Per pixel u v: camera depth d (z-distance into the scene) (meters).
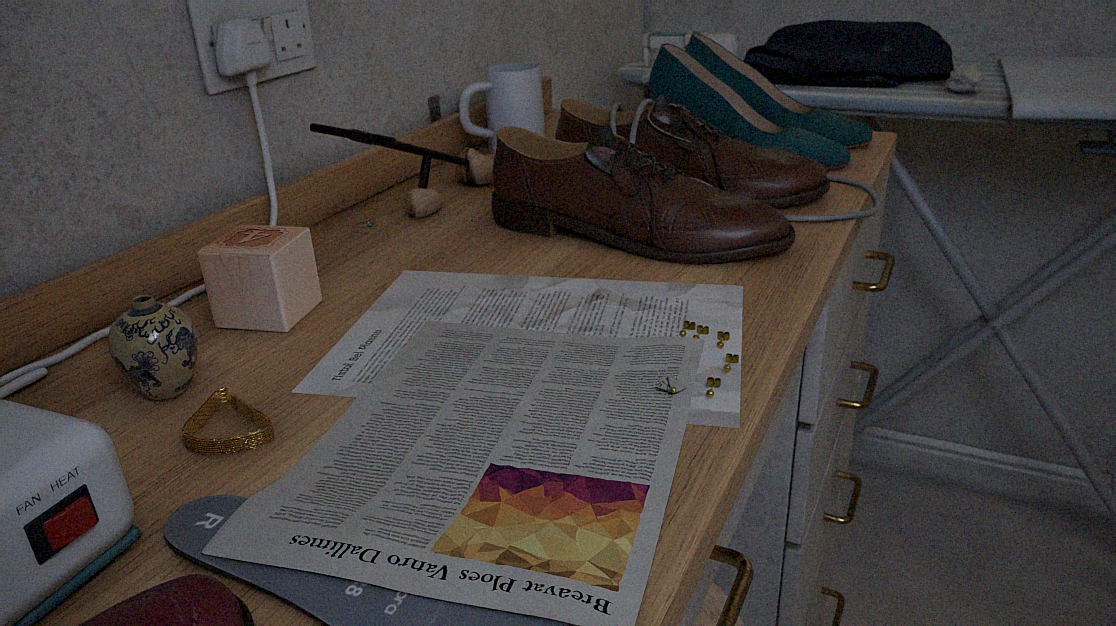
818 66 1.251
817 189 0.847
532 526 0.428
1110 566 1.552
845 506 1.735
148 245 0.693
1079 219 1.483
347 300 0.696
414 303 0.684
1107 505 1.437
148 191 0.720
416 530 0.422
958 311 1.644
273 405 0.551
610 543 0.417
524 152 0.854
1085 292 1.528
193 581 0.356
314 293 0.681
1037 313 1.580
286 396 0.560
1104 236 1.252
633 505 0.443
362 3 0.925
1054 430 1.656
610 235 0.765
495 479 0.468
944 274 1.626
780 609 0.922
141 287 0.693
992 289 1.598
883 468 1.842
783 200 0.840
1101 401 1.594
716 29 1.627
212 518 0.435
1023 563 1.569
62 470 0.379
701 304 0.660
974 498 1.741
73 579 0.396
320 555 0.402
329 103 0.903
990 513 1.697
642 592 0.385
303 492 0.457
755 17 1.585
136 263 0.685
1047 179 1.480
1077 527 1.650
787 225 0.735
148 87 0.704
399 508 0.444
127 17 0.677
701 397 0.537
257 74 0.799
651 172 0.758
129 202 0.705
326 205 0.879
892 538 1.644
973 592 1.509
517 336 0.623
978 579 1.537
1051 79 1.205
